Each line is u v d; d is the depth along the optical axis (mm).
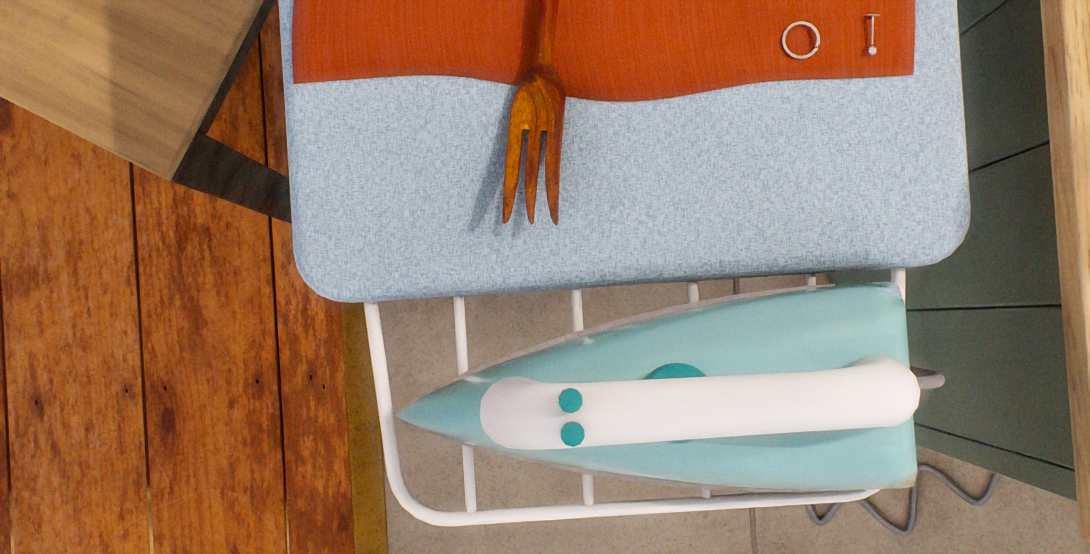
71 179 1806
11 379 1799
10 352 1800
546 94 917
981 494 1792
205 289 1802
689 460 868
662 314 933
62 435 1797
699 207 923
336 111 925
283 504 1794
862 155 923
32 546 1793
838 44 925
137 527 1793
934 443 1329
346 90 925
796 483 885
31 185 1806
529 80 917
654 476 893
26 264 1803
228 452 1796
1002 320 1099
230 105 1809
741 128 924
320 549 1792
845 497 935
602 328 932
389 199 923
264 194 1355
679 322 891
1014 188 1050
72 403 1798
